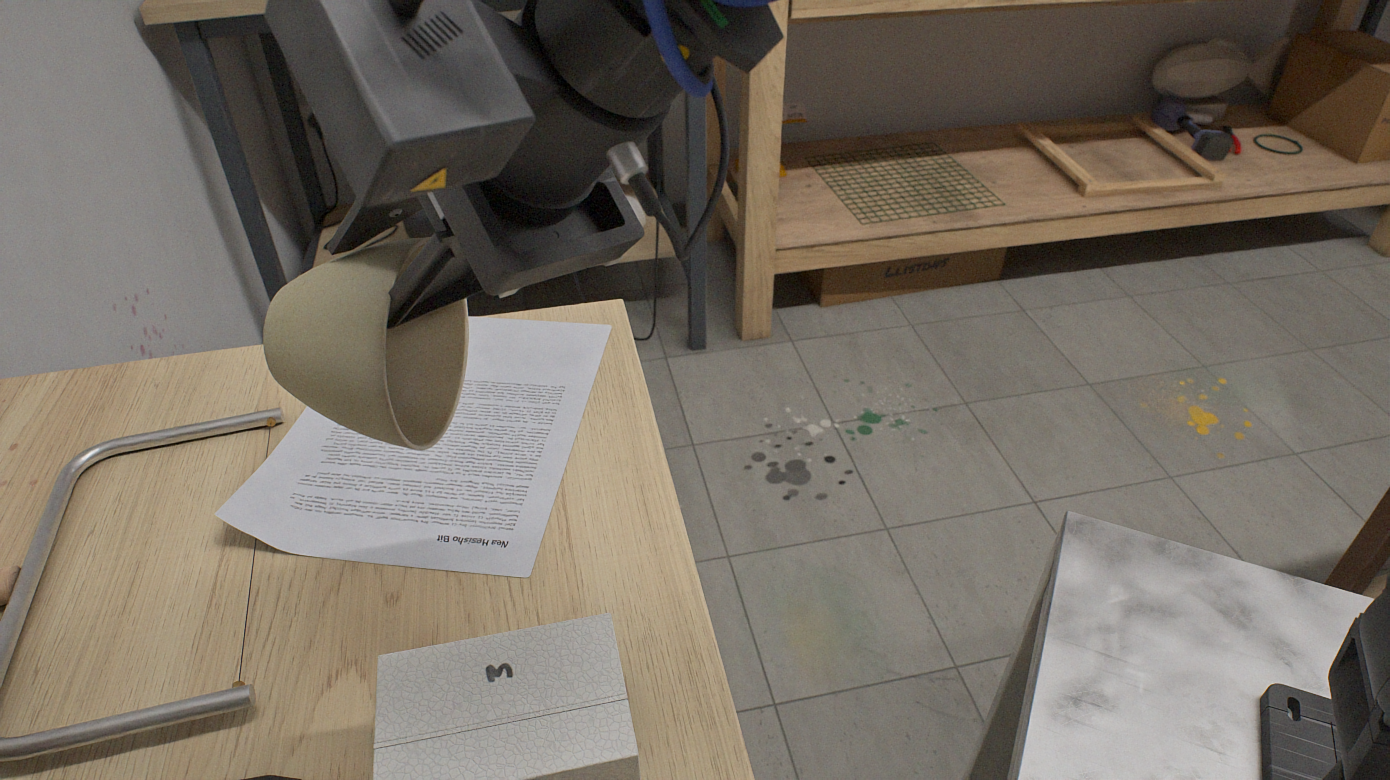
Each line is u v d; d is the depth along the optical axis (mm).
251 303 1789
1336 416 1849
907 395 1916
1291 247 2409
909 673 1381
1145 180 2182
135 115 1338
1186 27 2446
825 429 1832
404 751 402
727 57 268
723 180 317
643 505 604
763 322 2052
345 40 221
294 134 2044
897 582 1522
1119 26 2402
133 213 1292
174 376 720
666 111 317
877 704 1340
